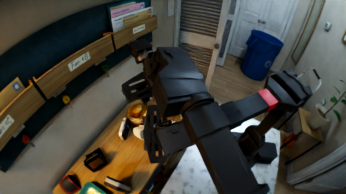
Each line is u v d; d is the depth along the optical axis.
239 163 0.124
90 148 0.508
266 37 2.027
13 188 0.190
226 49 2.142
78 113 0.436
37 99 0.238
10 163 0.189
